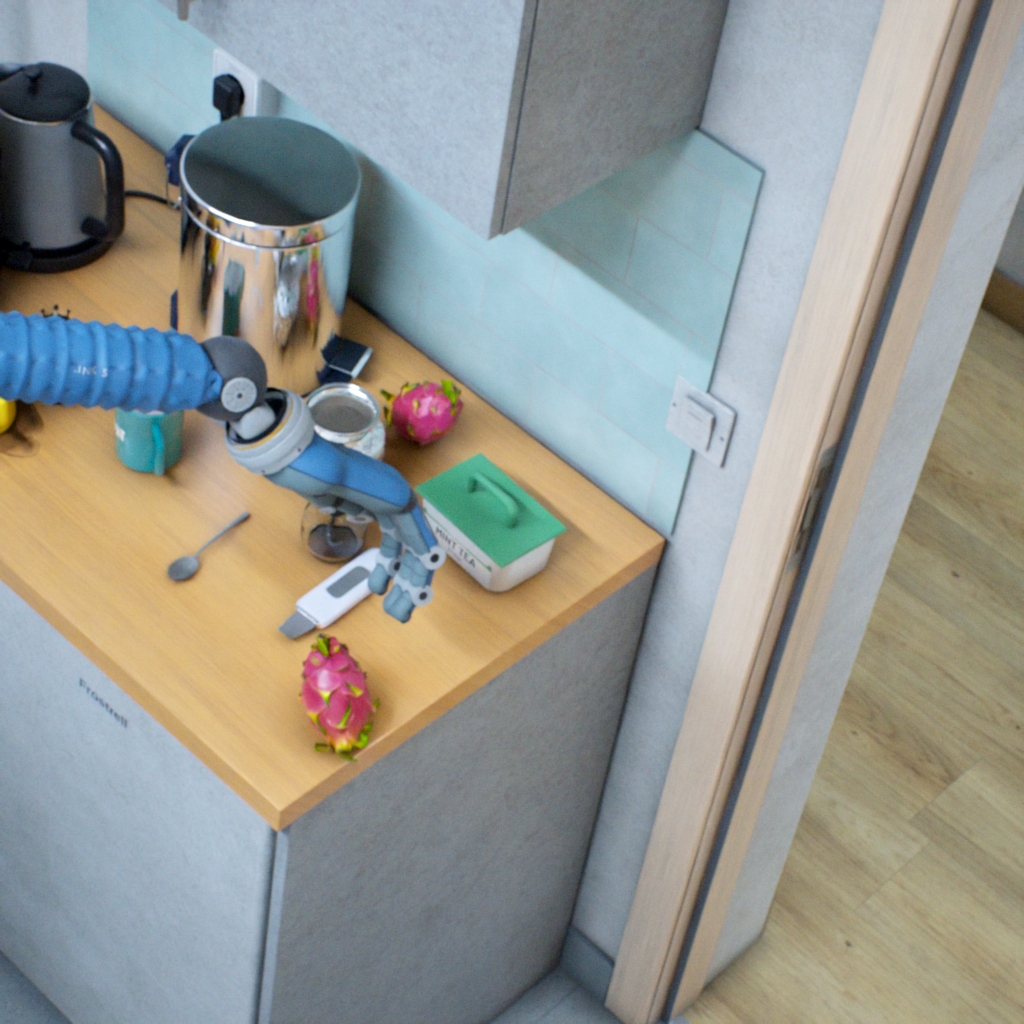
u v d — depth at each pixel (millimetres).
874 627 4086
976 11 2270
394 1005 3122
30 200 3003
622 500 2932
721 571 2861
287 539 2802
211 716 2607
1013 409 4520
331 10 2358
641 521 2898
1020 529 4298
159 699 2614
